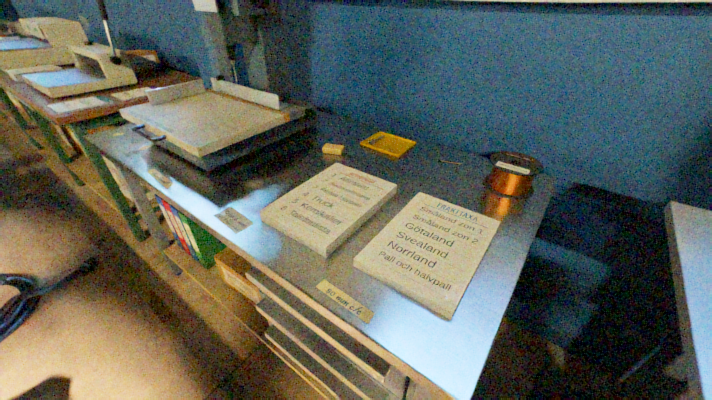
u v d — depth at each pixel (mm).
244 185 875
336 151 1019
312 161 992
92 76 1649
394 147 1067
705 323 348
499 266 624
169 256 1457
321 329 624
